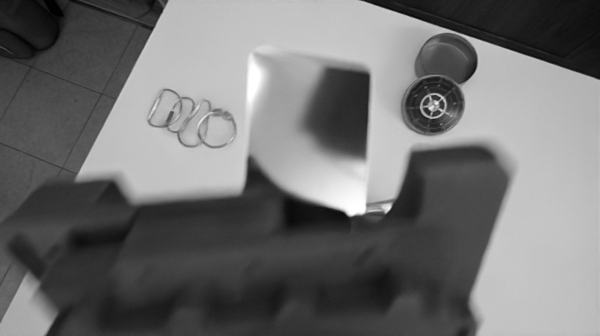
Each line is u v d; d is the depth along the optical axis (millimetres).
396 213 101
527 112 520
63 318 71
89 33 1385
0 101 1335
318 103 184
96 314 65
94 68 1356
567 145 510
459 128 517
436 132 503
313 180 185
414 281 64
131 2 1327
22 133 1308
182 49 549
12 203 1257
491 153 77
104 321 67
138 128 525
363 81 195
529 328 462
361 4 560
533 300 469
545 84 528
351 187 194
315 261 63
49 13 1318
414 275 65
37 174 1277
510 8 977
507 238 485
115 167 513
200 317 63
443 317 66
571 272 475
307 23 554
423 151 80
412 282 63
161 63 545
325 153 187
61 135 1305
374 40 547
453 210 82
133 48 1370
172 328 67
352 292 69
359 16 555
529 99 524
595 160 505
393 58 540
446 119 499
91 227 72
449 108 496
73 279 68
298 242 61
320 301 69
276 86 175
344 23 553
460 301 105
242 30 554
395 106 525
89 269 69
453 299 105
